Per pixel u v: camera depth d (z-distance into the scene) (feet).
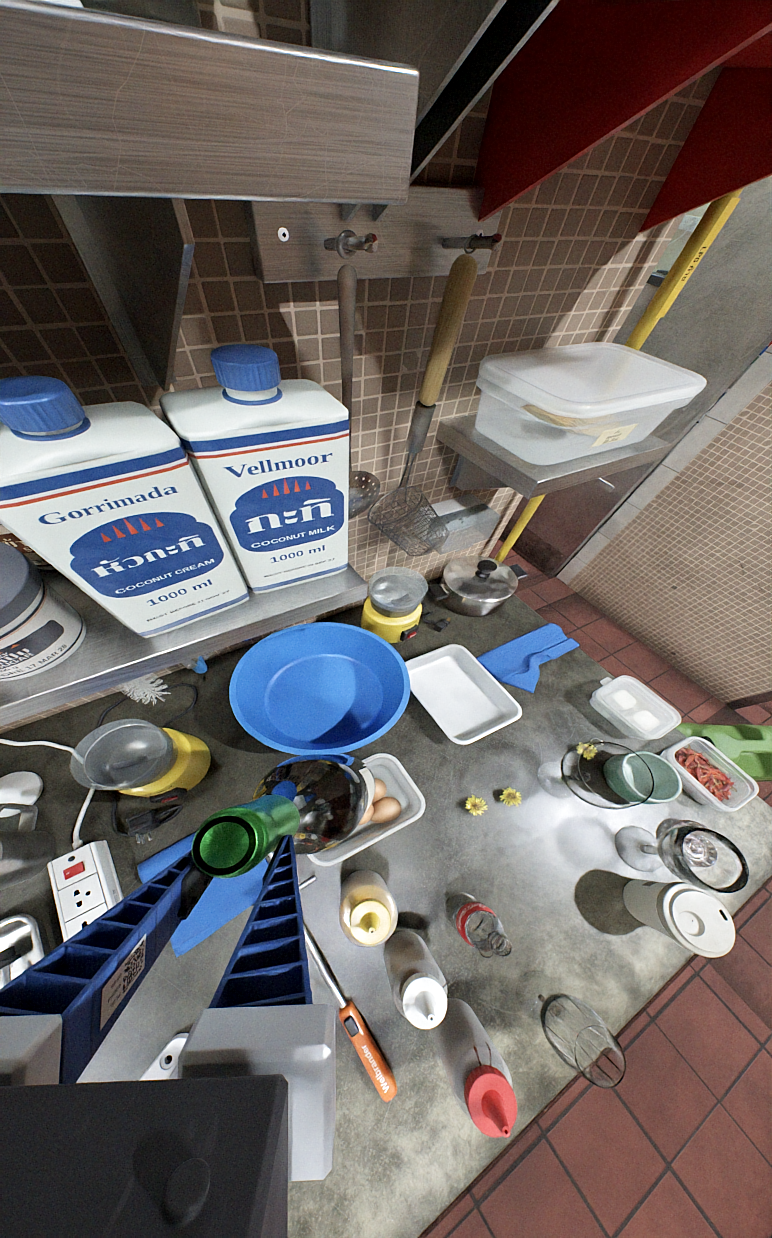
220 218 0.870
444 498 2.254
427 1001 1.278
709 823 2.168
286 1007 0.286
